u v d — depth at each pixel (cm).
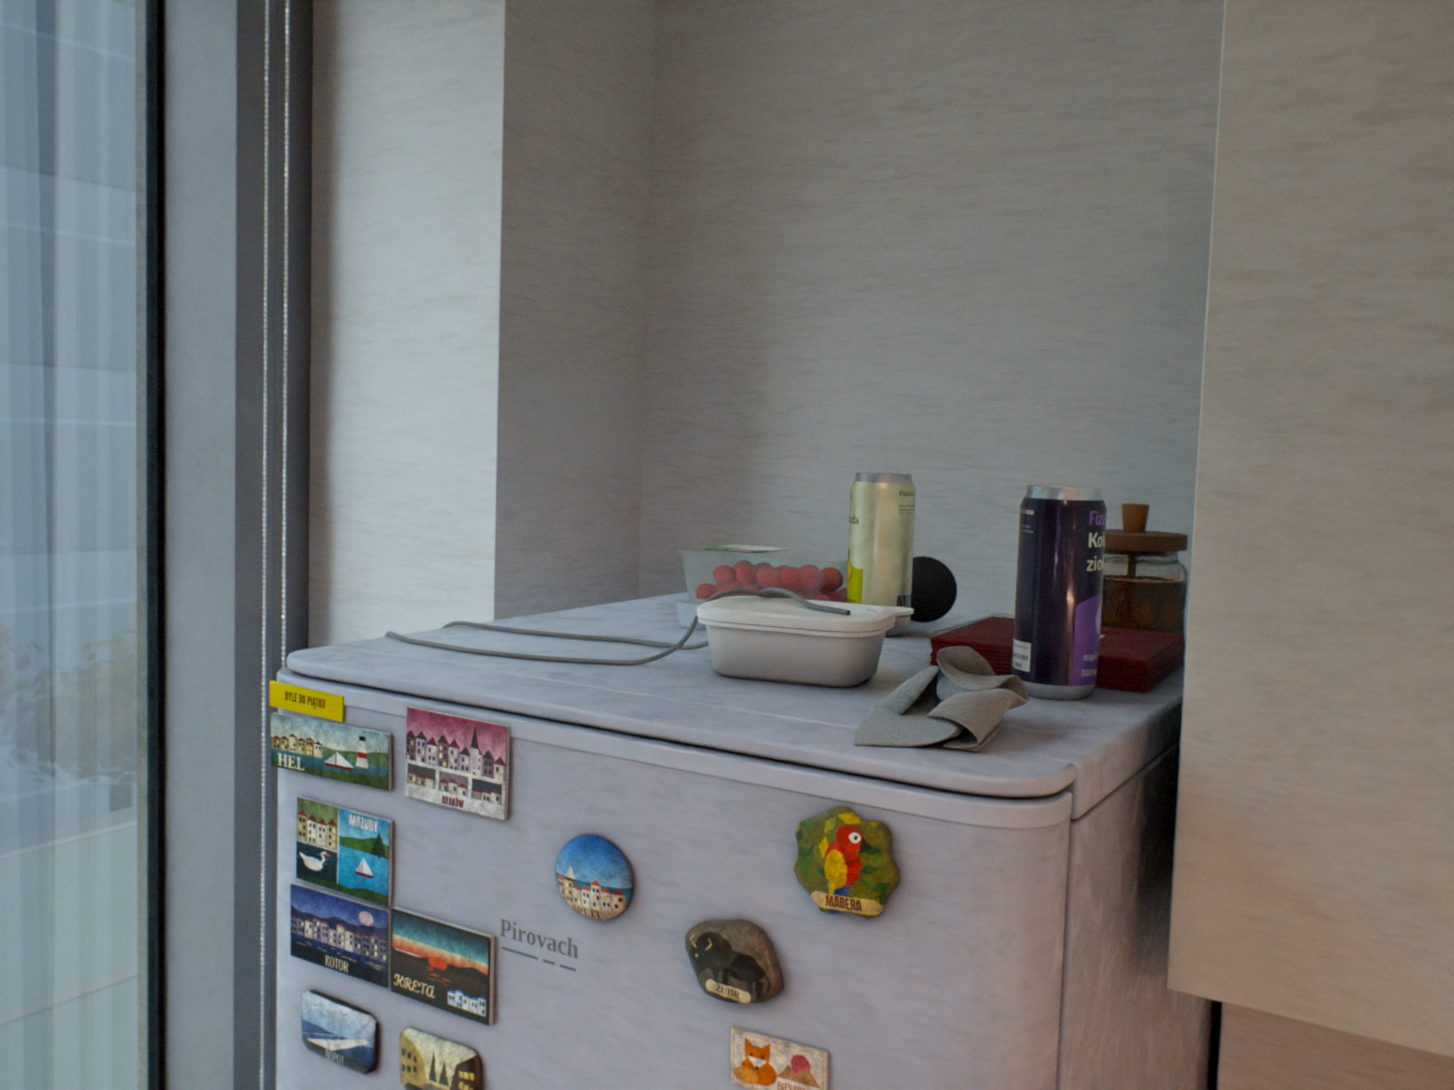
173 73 152.2
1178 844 80.0
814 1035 72.4
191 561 154.8
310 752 92.9
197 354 152.4
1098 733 78.4
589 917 79.7
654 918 77.9
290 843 95.3
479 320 143.8
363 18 151.0
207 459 152.3
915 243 145.8
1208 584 78.3
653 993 78.2
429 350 148.0
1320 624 75.1
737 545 134.8
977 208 141.8
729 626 91.3
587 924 80.7
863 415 150.2
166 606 157.8
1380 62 72.1
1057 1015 70.2
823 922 71.8
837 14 149.6
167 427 156.0
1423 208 71.3
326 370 157.1
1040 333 138.8
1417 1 71.0
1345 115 73.2
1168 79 130.6
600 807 79.7
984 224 141.5
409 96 147.7
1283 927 77.0
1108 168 134.1
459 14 143.2
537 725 82.0
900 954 69.4
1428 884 72.8
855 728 78.0
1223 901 78.7
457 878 86.4
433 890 87.6
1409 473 72.3
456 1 143.3
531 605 150.2
